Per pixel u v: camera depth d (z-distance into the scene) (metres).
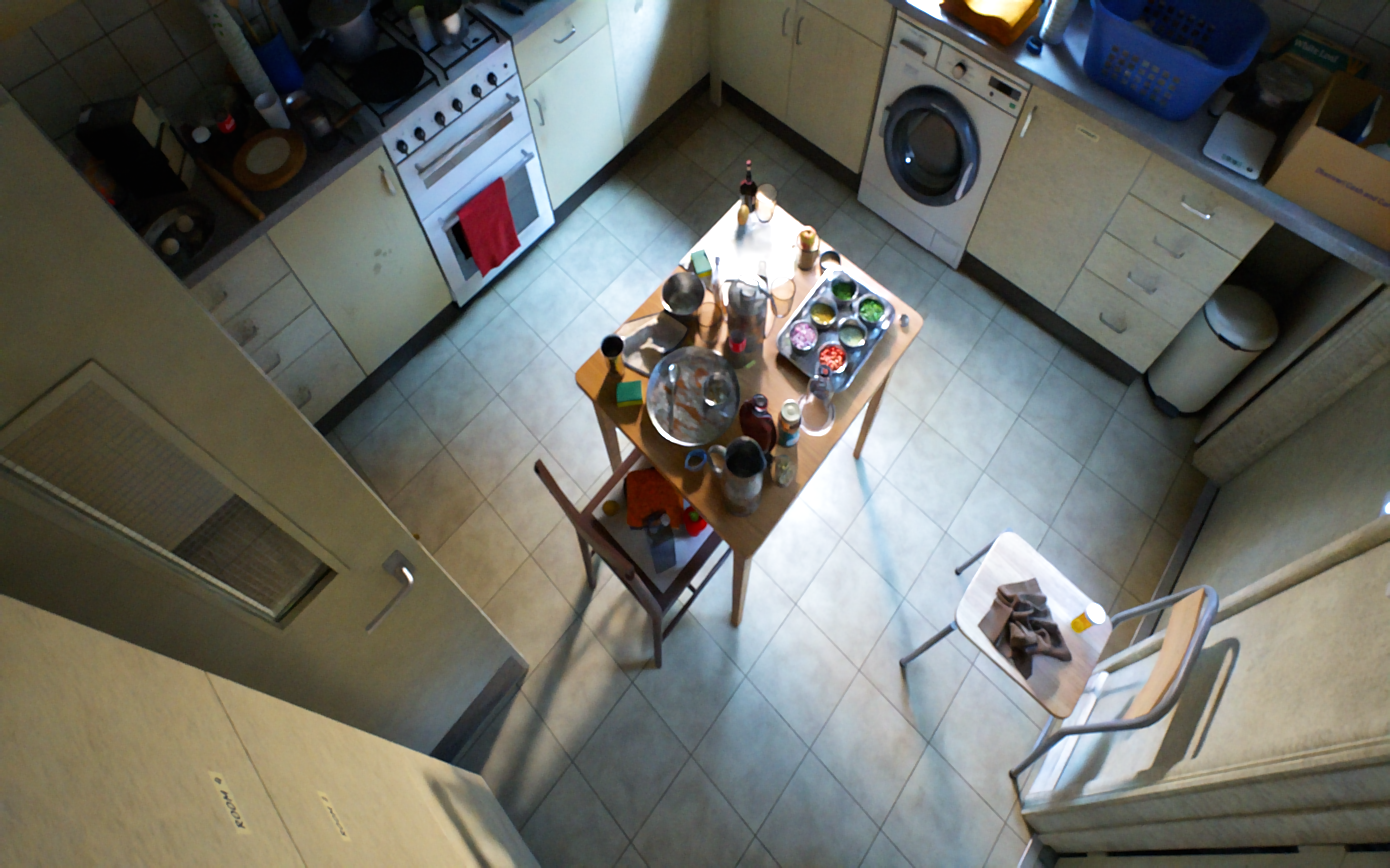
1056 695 1.810
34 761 0.574
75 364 0.753
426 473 2.676
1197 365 2.495
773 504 1.759
